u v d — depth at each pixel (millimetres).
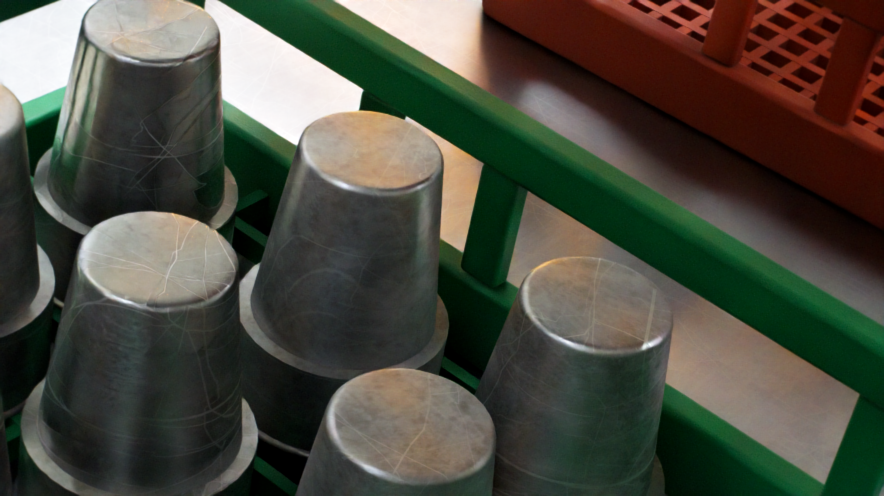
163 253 569
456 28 917
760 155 865
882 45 935
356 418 528
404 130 637
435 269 646
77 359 568
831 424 740
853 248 831
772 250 821
